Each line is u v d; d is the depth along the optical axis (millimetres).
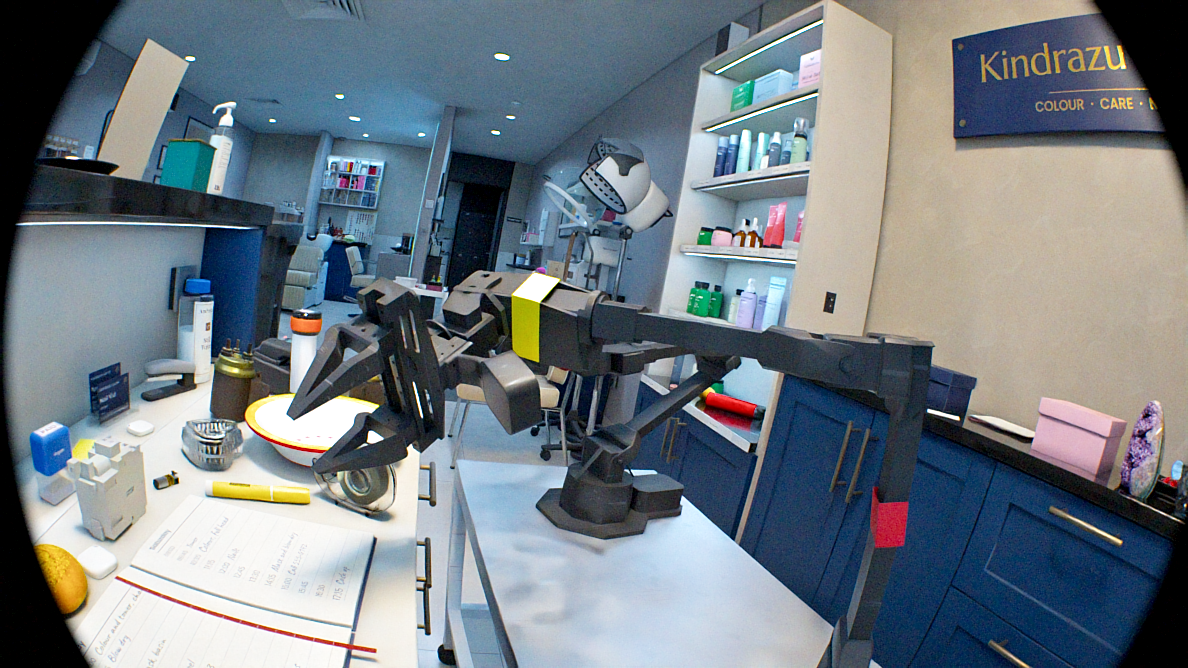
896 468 374
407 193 8201
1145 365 665
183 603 274
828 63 1385
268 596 331
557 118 5503
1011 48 946
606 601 735
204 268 890
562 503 1009
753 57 1958
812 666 612
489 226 11176
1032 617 612
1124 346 726
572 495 983
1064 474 622
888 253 1515
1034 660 571
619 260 2871
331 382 338
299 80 4437
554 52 3559
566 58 3658
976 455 831
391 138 7530
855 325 1571
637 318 432
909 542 957
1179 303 573
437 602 1511
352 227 8005
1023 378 1009
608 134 4703
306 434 675
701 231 2258
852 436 1180
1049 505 648
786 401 1447
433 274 5746
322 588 366
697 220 2351
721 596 789
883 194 1520
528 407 390
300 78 4369
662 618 710
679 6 2537
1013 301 1055
